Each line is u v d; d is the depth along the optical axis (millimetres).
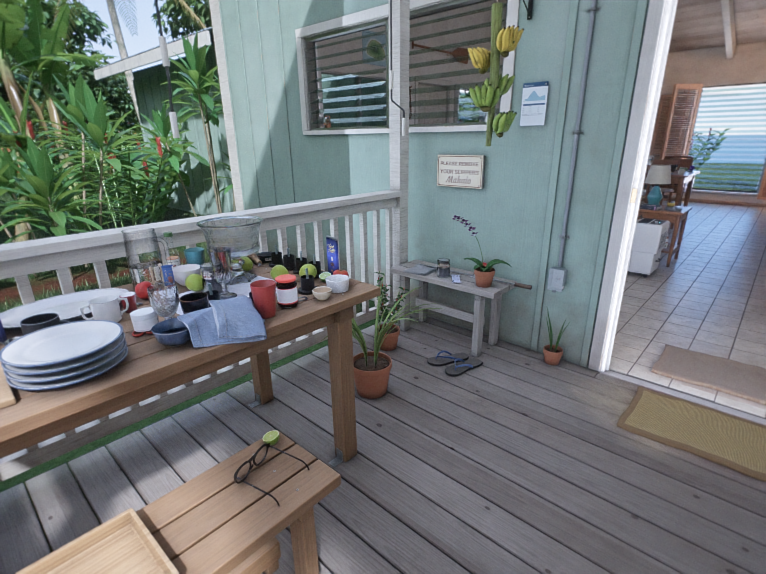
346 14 3065
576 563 1374
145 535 934
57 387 1005
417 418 2093
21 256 1485
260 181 4347
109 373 1063
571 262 2437
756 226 6238
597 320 2410
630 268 4134
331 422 2073
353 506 1598
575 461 1802
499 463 1798
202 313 1221
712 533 1469
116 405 1094
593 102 2156
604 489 1658
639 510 1563
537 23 2237
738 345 2764
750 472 1707
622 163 2131
